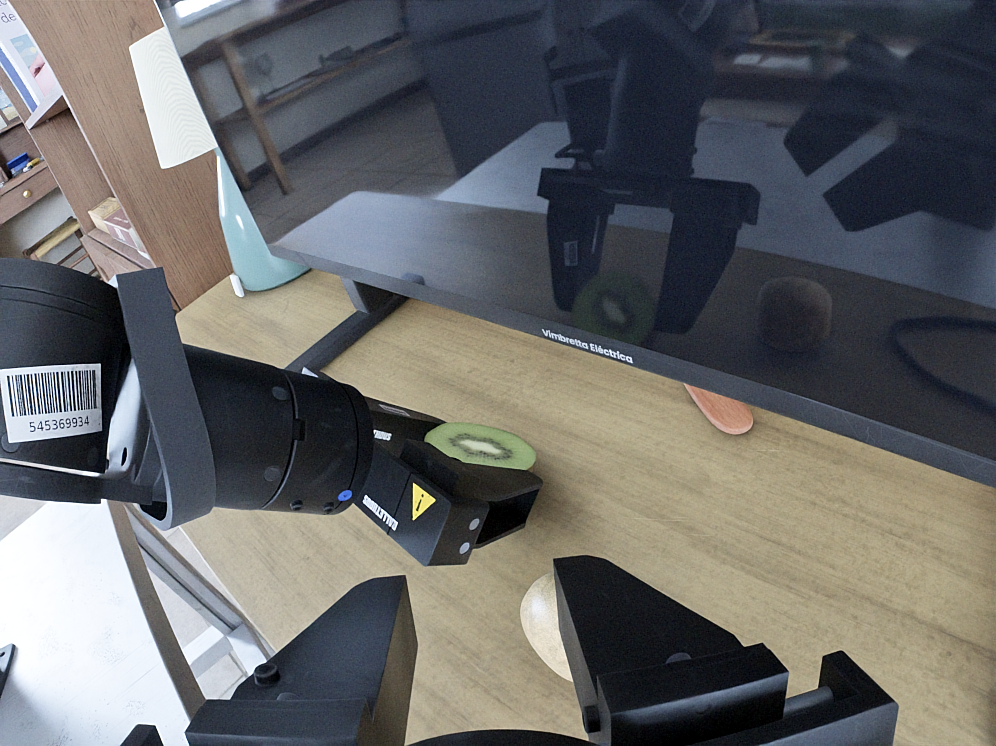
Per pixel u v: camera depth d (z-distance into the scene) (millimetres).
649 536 289
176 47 412
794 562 253
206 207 808
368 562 322
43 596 481
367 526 343
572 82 213
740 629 237
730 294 228
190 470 179
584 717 106
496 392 403
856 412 216
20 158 2177
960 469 192
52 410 145
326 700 103
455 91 256
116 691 380
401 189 334
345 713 98
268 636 297
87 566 500
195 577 737
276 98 360
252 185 474
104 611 450
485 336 455
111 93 651
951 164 136
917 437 200
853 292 187
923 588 217
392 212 356
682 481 308
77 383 153
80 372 155
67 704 378
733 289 225
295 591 318
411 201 335
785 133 170
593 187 241
